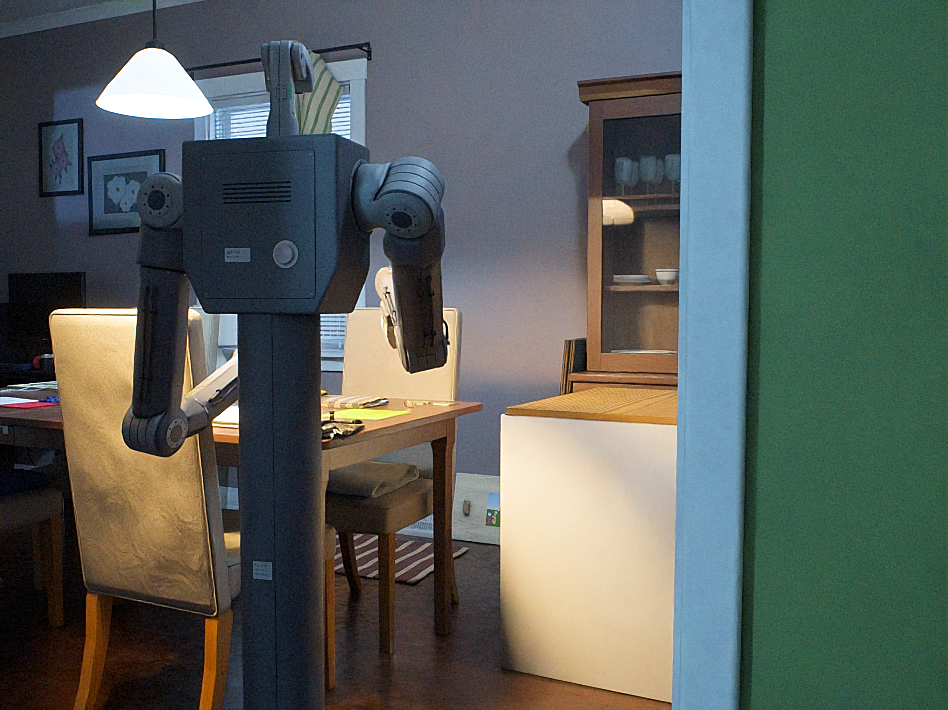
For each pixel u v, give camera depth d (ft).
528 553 8.667
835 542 1.056
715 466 1.083
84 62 16.752
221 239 5.220
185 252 5.290
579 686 8.451
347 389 11.010
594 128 11.595
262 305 5.182
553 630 8.584
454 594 10.717
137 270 16.469
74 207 17.043
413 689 8.378
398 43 14.018
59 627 9.917
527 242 13.314
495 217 13.502
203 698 6.988
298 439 5.289
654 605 8.101
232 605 10.702
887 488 1.030
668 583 8.030
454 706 8.022
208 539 6.862
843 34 1.023
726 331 1.070
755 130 1.069
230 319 14.934
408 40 13.944
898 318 1.016
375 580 11.711
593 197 11.650
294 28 14.793
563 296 13.129
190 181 5.255
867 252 1.025
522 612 8.730
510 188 13.379
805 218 1.051
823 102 1.036
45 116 17.240
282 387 5.230
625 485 8.173
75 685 8.402
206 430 6.775
